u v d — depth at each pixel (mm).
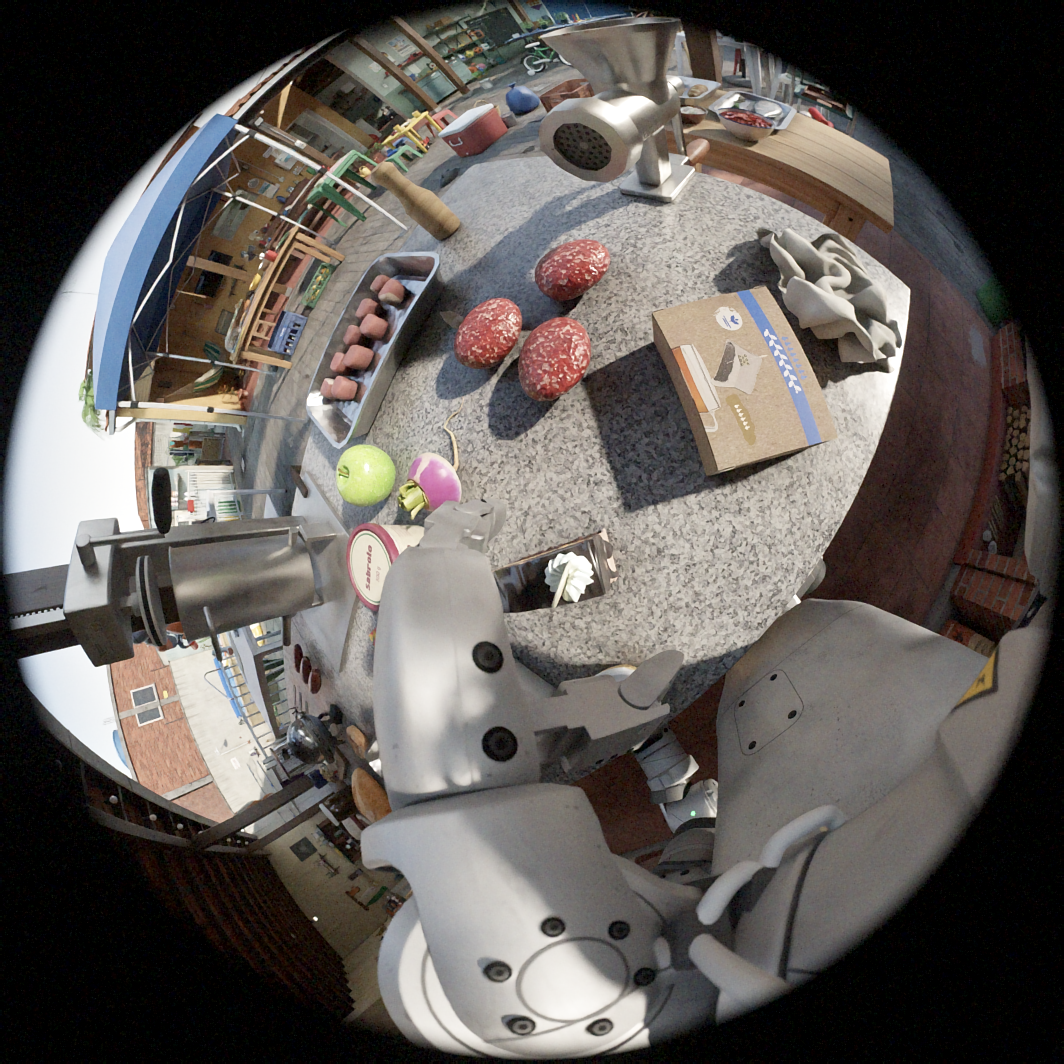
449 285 295
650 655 239
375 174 146
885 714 53
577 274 196
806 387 130
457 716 52
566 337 204
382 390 333
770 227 130
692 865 94
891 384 111
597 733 71
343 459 292
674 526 223
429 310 304
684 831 158
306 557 361
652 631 237
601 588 199
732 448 161
